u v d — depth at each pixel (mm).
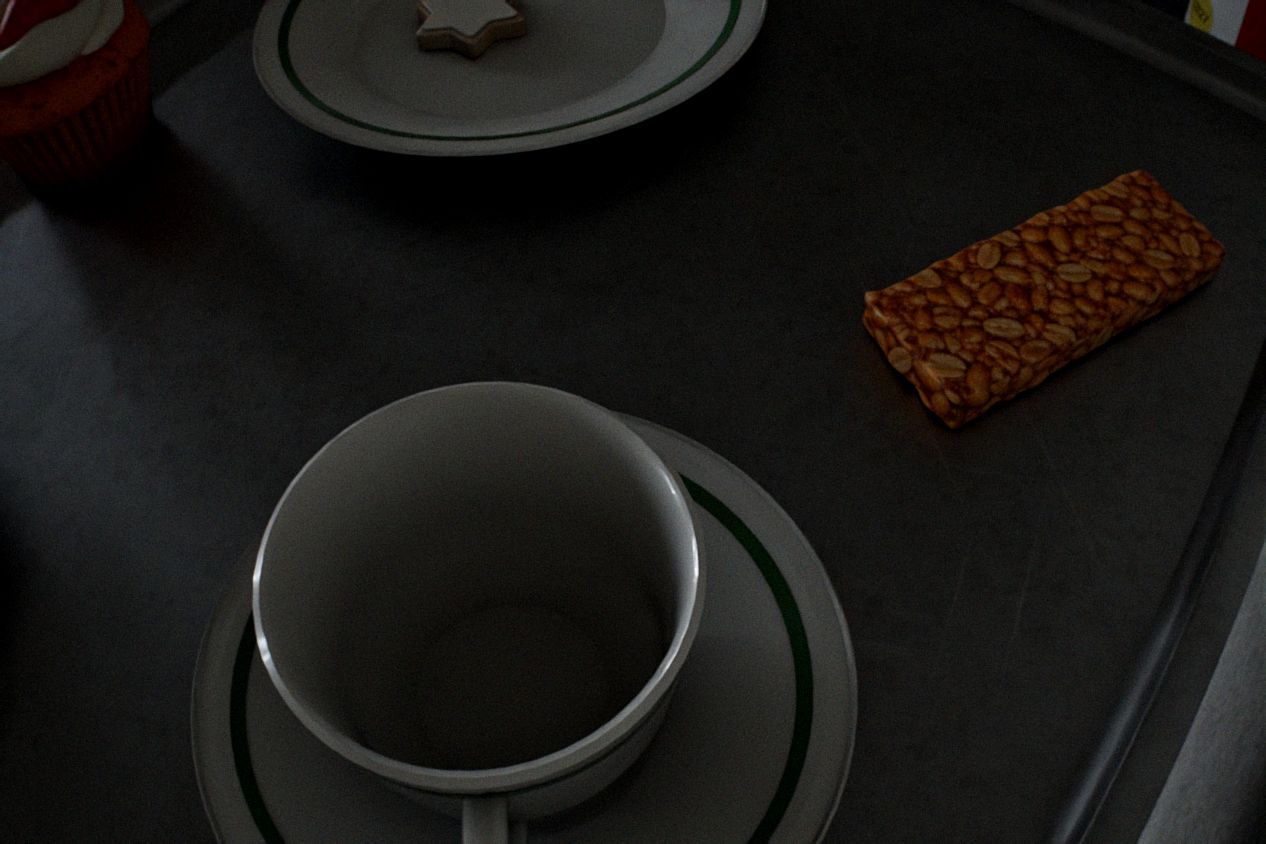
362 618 240
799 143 367
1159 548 275
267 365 318
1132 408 302
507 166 364
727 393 308
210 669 243
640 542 233
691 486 271
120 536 285
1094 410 302
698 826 227
